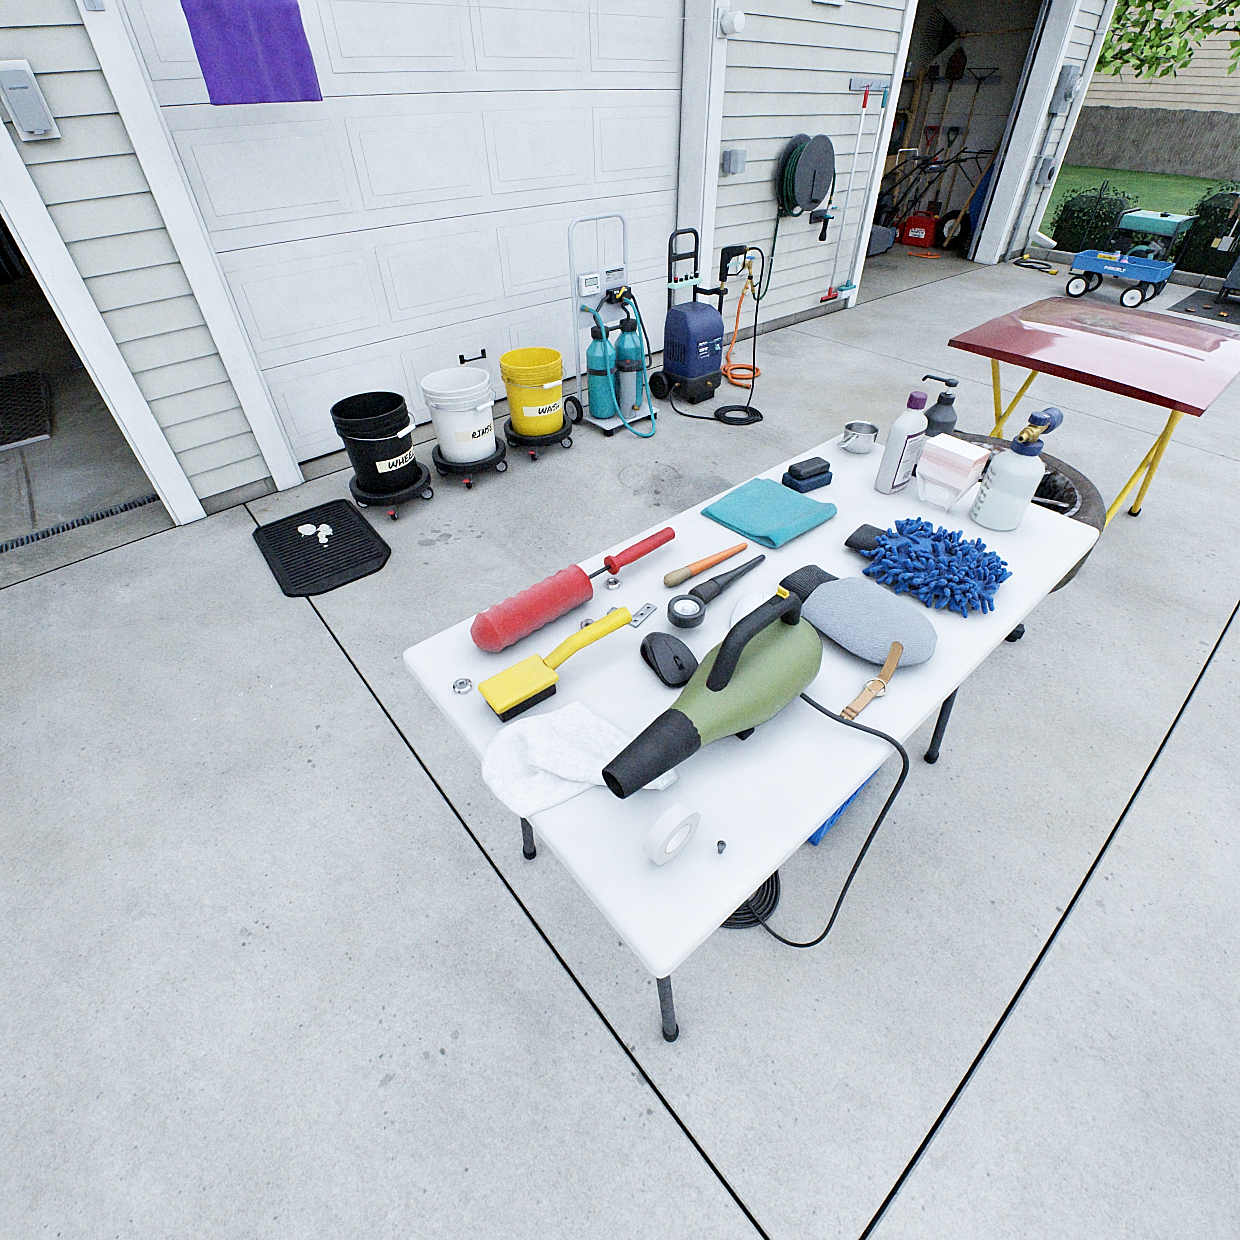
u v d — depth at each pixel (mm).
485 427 2682
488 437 2728
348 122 2423
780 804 718
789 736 793
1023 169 5772
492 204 2975
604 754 762
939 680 862
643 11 2934
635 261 3691
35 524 2664
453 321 3159
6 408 3604
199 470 2564
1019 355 1920
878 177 4427
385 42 2356
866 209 4548
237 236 2387
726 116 3355
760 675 728
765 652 745
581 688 865
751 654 741
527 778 736
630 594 1023
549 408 2863
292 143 2340
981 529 1154
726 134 3410
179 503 2559
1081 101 5715
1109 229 6184
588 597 983
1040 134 5685
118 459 3149
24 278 7319
